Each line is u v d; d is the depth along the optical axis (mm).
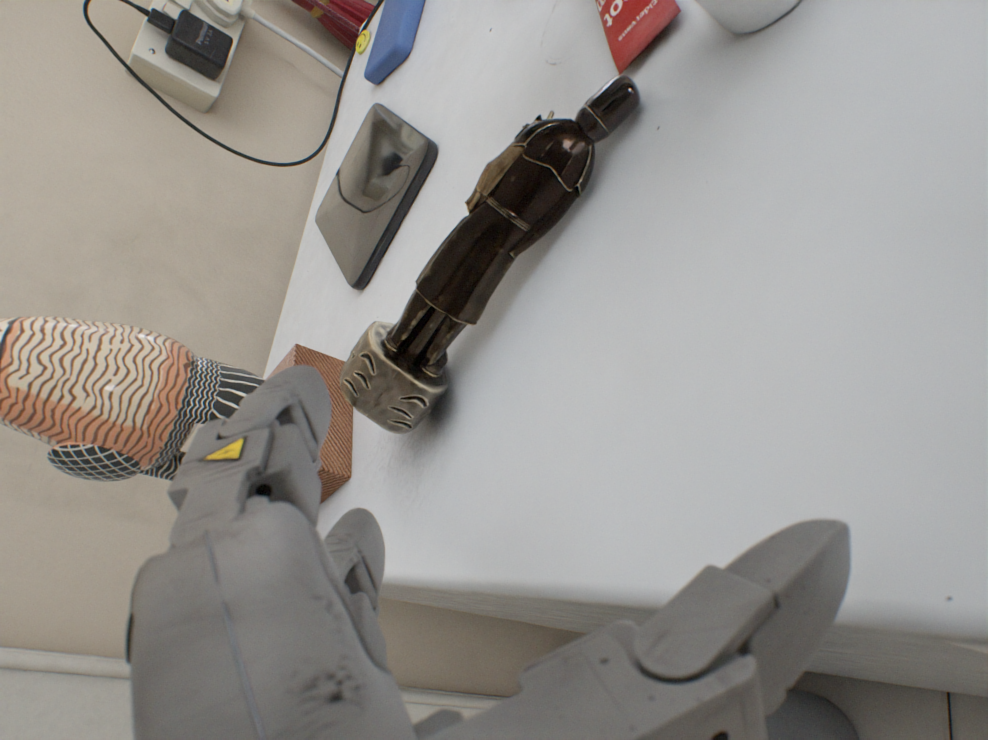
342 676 107
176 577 125
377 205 537
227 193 769
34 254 646
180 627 114
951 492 174
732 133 275
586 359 300
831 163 234
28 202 651
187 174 746
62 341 385
